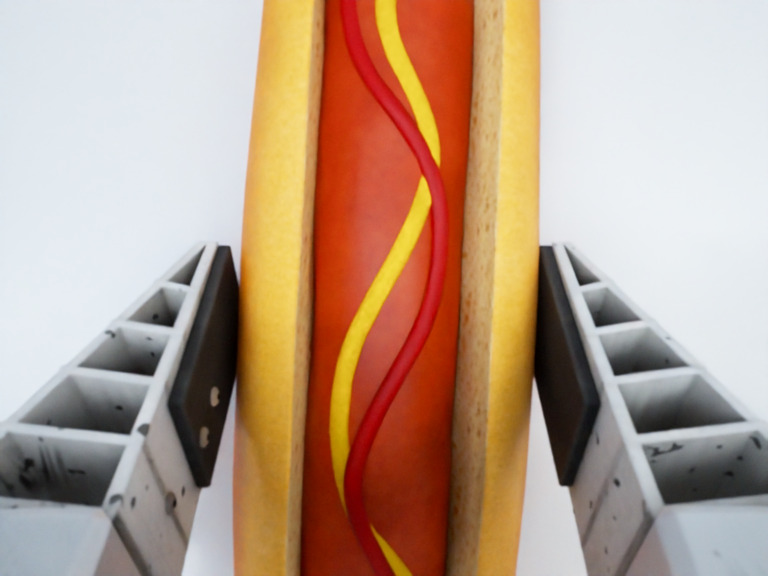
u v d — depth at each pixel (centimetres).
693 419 8.2
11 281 11.9
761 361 12.7
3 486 7.3
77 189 11.9
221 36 11.9
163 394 7.7
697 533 5.8
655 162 12.4
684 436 7.2
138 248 12.0
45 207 11.9
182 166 12.0
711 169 12.5
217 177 12.0
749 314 12.7
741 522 5.9
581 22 12.2
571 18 12.2
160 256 12.0
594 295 9.4
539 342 10.2
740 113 12.4
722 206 12.5
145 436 7.1
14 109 11.8
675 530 5.9
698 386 8.0
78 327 12.0
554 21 12.2
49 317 12.0
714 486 8.0
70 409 8.1
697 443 7.3
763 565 5.6
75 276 12.0
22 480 7.6
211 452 9.1
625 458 7.1
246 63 11.9
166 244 12.0
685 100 12.4
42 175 11.8
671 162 12.4
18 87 11.7
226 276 9.9
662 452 7.3
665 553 5.9
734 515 6.0
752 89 12.4
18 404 12.0
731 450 7.5
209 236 12.0
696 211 12.5
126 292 12.0
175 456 8.2
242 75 11.9
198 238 12.0
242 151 12.0
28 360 12.0
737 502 6.5
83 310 12.0
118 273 12.0
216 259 9.9
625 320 9.1
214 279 9.5
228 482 12.3
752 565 5.6
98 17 11.7
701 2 12.3
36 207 11.9
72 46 11.7
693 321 12.6
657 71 12.3
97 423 8.5
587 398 7.9
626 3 12.2
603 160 12.4
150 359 8.9
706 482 7.9
